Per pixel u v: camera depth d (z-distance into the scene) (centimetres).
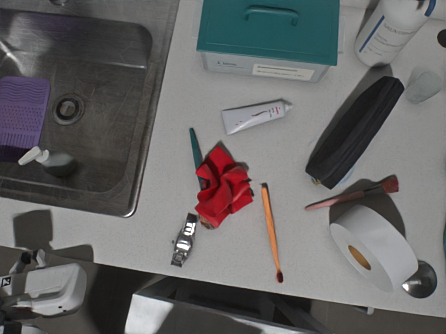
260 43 66.6
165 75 75.6
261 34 67.0
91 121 91.7
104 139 90.6
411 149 71.3
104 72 94.6
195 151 70.2
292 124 72.8
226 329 63.0
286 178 70.4
